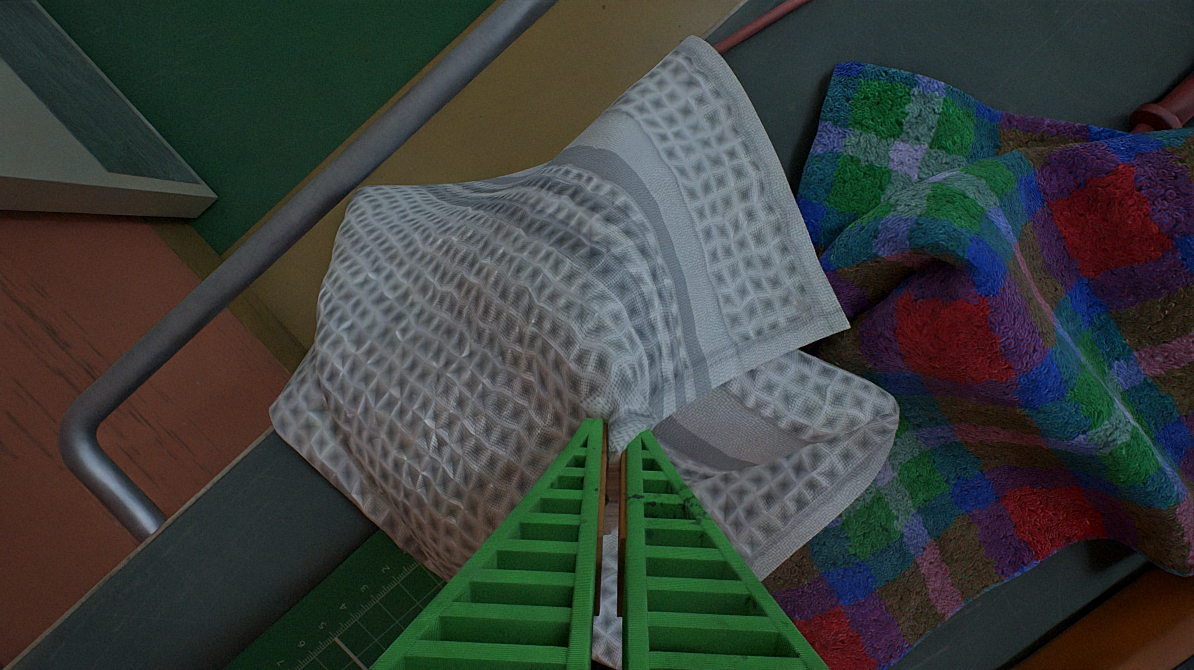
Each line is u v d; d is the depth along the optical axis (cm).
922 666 30.6
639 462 16.9
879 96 27.1
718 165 26.9
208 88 107.1
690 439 25.8
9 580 48.6
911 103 27.0
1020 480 28.8
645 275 21.9
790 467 27.9
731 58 28.6
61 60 96.9
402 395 25.5
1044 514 29.4
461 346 24.6
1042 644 30.6
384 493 26.8
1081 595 30.4
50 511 54.8
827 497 27.3
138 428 68.8
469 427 23.4
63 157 79.7
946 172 26.0
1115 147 26.2
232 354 92.1
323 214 35.1
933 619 29.6
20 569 49.7
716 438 25.7
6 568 49.0
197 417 77.2
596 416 18.9
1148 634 27.4
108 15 106.2
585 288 21.2
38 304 70.0
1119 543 30.2
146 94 107.1
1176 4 28.5
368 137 34.4
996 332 23.8
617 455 17.4
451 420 24.0
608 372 19.1
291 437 29.1
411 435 24.9
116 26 106.3
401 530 28.8
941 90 27.1
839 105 27.5
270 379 95.2
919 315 24.8
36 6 103.0
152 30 106.4
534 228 24.5
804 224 26.5
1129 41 28.6
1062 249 27.5
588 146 26.5
